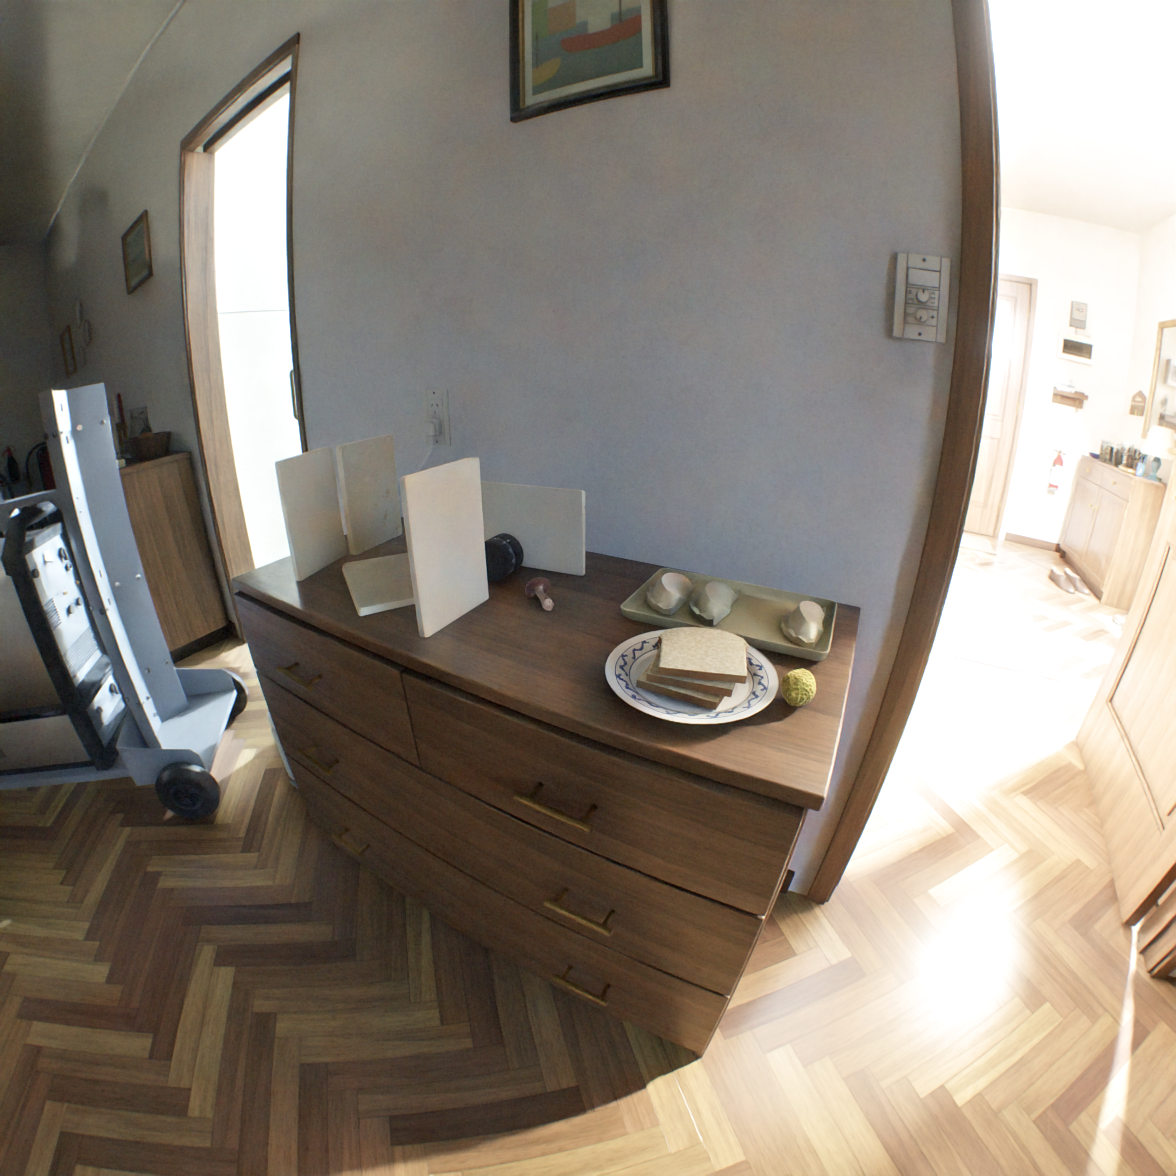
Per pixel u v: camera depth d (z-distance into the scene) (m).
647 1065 0.715
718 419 0.788
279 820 1.200
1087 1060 0.534
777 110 0.553
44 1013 0.561
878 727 0.816
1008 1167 0.421
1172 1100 0.392
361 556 0.950
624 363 0.827
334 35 0.799
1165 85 0.841
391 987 0.832
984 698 1.684
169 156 1.277
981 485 3.528
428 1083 0.665
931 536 0.676
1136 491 2.129
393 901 1.023
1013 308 2.923
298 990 0.790
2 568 0.834
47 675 0.948
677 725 0.513
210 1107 0.532
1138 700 1.044
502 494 0.853
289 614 0.777
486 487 0.859
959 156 0.468
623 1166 0.549
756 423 0.761
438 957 0.907
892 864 1.086
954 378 0.585
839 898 1.019
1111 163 1.534
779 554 0.818
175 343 1.599
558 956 0.740
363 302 1.050
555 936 0.714
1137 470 2.133
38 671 0.934
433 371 1.023
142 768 1.088
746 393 0.751
